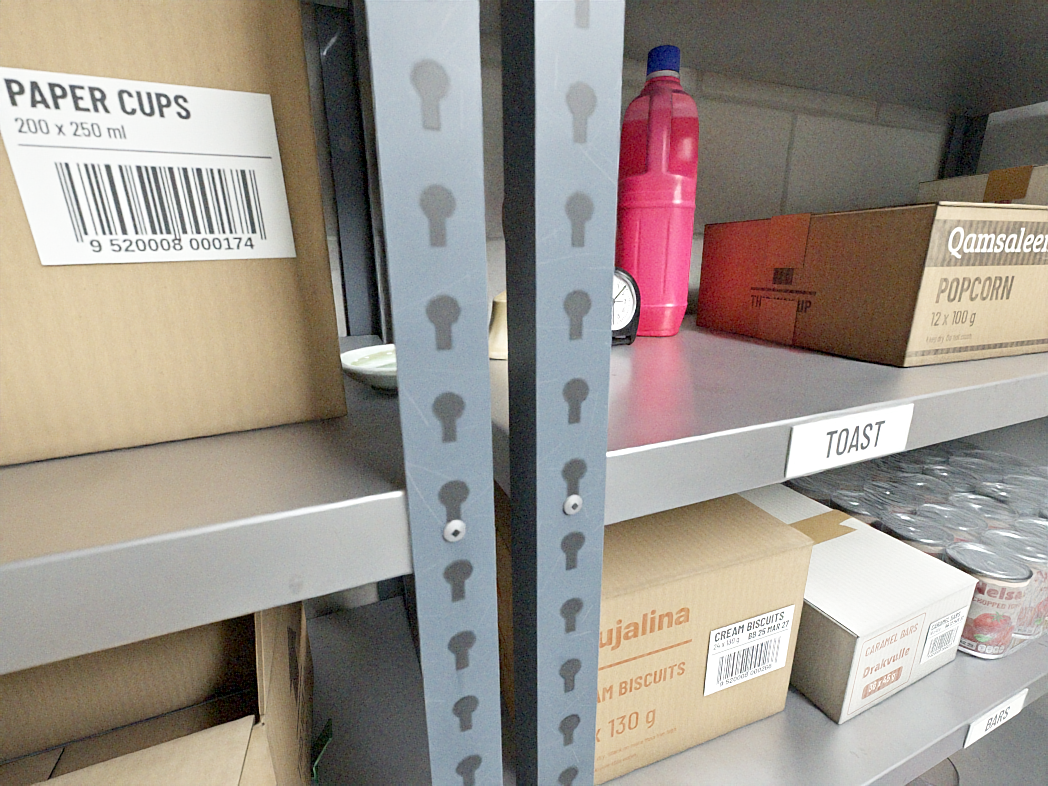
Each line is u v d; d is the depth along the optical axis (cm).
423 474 19.0
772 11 50.8
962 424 34.7
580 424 21.3
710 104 71.6
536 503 21.5
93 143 20.5
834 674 49.3
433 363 18.1
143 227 22.0
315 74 52.1
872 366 40.3
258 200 23.7
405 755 47.0
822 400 31.0
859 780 44.4
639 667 41.9
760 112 75.3
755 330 54.0
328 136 54.0
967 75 69.4
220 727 27.8
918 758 47.2
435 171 16.4
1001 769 81.9
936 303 38.6
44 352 21.5
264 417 26.3
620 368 40.2
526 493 22.6
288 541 18.1
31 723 46.0
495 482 57.6
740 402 30.7
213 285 23.8
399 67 15.3
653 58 51.2
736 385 34.7
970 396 34.2
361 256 57.1
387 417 28.3
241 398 25.6
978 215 37.6
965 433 35.2
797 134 79.2
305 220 25.0
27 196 20.0
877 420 30.2
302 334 26.2
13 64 19.0
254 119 22.9
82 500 18.8
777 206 81.3
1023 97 79.4
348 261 56.7
